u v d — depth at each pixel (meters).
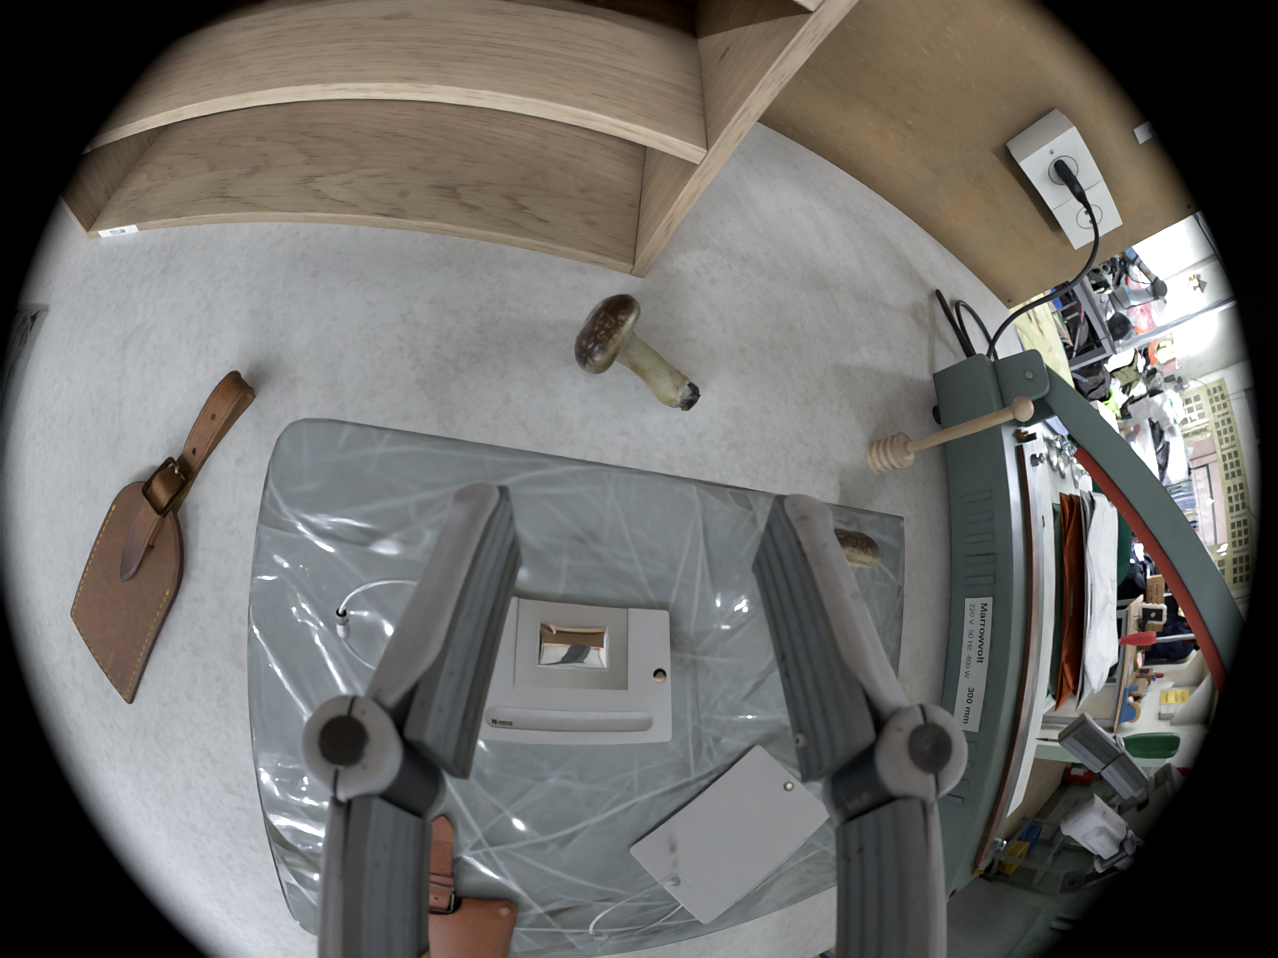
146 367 0.114
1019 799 0.284
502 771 0.145
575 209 0.197
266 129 0.142
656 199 0.184
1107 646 0.382
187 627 0.109
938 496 0.266
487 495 0.090
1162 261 1.427
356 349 0.157
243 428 0.134
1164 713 0.624
